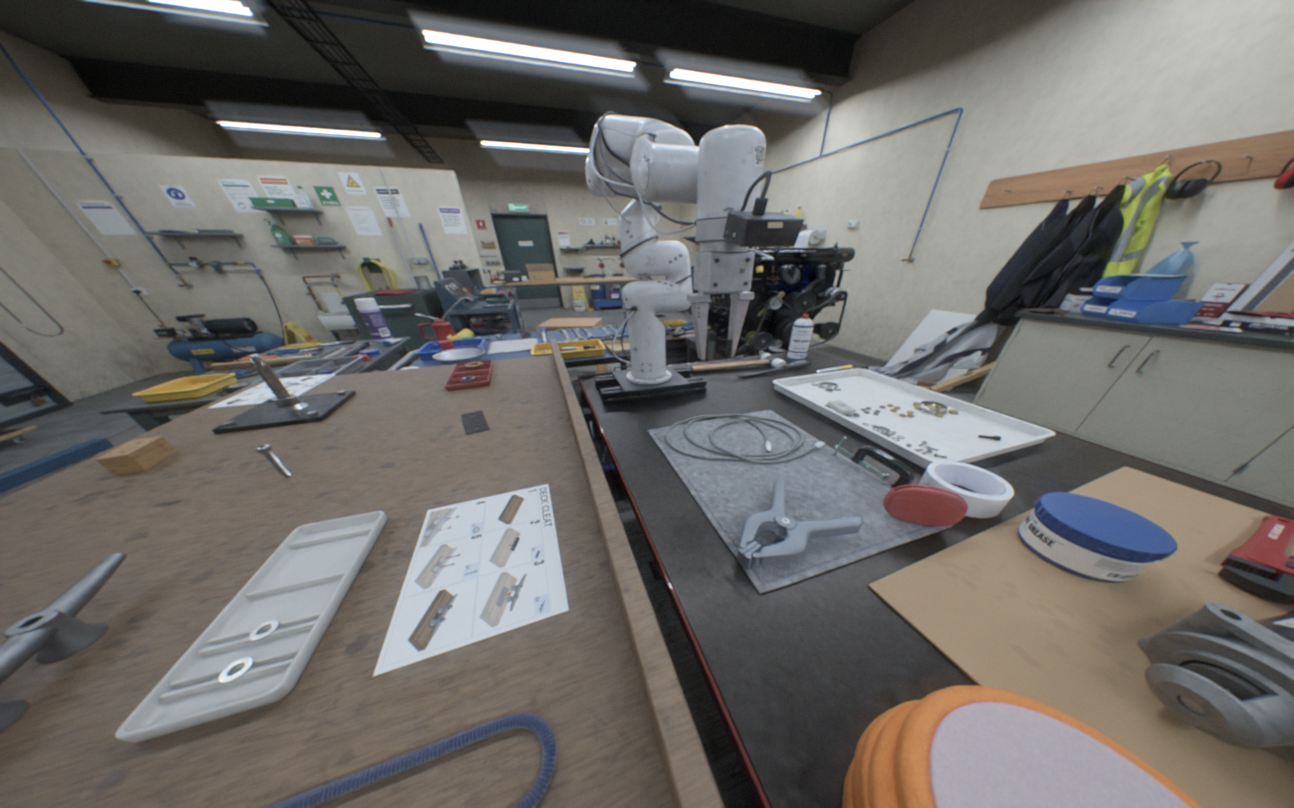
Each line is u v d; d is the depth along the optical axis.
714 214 0.397
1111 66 1.874
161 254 2.990
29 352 2.582
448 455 0.508
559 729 0.211
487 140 4.393
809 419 0.787
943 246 2.803
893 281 3.251
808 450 0.643
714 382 1.025
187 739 0.209
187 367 3.479
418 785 0.189
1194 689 0.251
